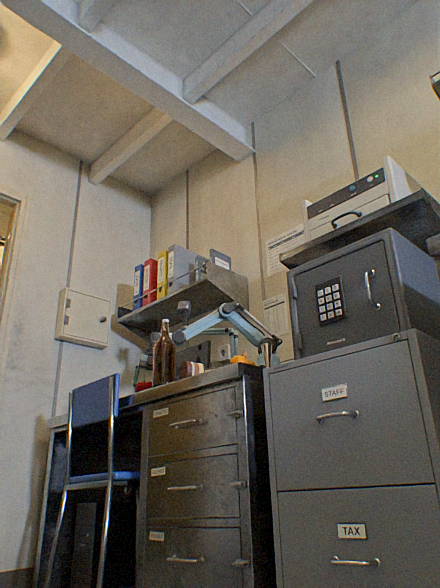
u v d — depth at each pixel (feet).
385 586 3.550
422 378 3.756
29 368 8.169
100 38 7.279
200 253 9.588
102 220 10.295
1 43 7.720
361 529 3.775
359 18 7.545
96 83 8.518
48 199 9.483
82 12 6.968
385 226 5.325
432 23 7.041
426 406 3.678
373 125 7.312
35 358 8.298
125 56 7.571
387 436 3.832
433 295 4.974
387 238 4.691
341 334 4.781
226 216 9.302
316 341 4.974
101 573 5.389
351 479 3.952
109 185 10.749
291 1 6.811
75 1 7.134
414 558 3.458
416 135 6.719
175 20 7.468
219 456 4.956
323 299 5.007
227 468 4.834
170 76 8.272
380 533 3.671
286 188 8.307
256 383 5.121
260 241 8.407
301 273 5.373
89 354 9.073
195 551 4.847
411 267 4.764
